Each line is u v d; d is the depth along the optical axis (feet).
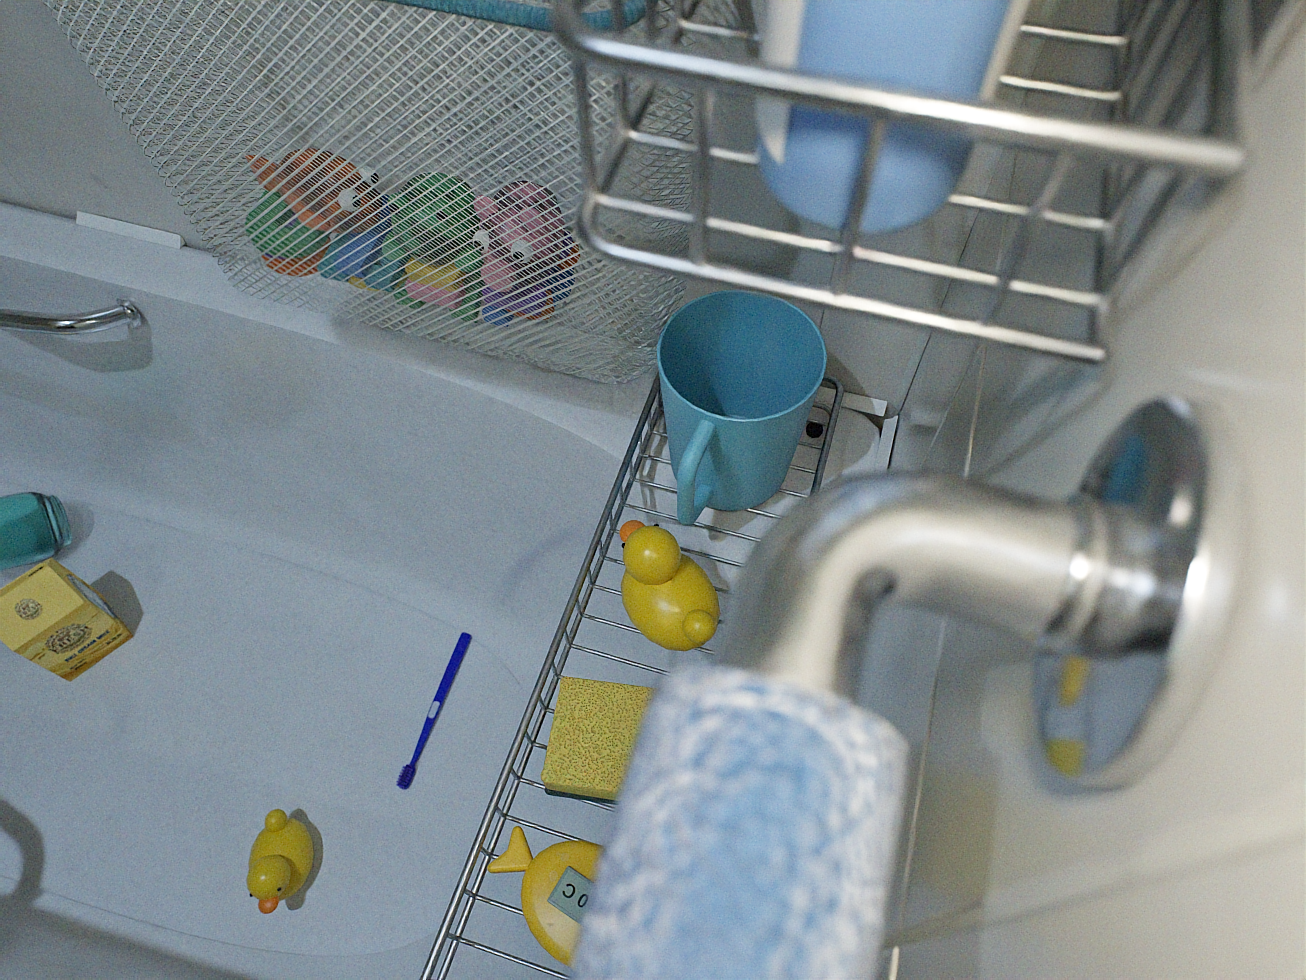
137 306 2.708
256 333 2.621
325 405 2.820
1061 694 0.518
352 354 2.540
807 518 0.482
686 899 0.359
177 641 3.467
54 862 3.059
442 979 1.671
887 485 0.491
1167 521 0.425
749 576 0.477
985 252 1.504
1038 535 0.471
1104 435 0.634
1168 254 0.603
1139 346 0.611
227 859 3.056
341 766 3.213
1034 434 0.838
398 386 2.578
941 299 1.995
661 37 1.680
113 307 2.683
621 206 0.669
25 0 2.100
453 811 3.128
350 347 2.525
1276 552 0.375
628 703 1.819
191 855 3.064
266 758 3.230
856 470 2.283
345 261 2.009
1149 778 0.435
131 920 2.956
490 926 2.921
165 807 3.147
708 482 2.059
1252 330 0.450
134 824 3.119
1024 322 1.024
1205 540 0.394
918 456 1.692
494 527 3.039
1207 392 0.483
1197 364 0.506
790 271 2.079
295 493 3.420
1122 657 0.446
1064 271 0.892
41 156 2.587
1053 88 0.737
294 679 3.383
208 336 2.719
